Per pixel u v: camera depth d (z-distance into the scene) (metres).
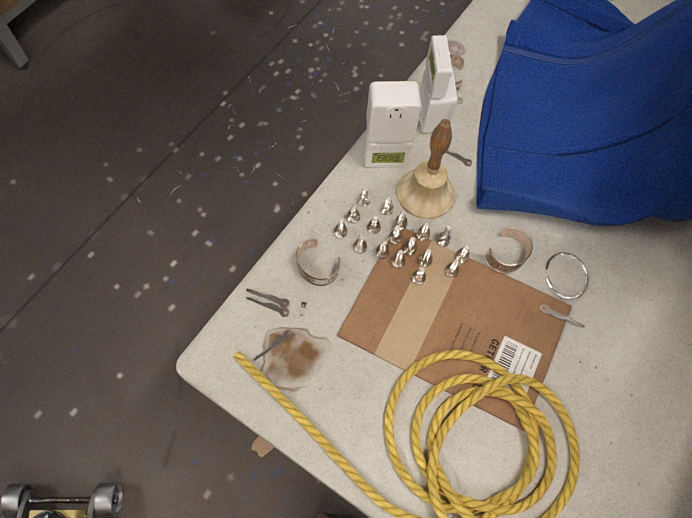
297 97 1.832
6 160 1.723
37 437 1.399
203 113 1.802
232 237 1.627
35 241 1.615
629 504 0.659
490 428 0.693
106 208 1.660
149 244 1.615
